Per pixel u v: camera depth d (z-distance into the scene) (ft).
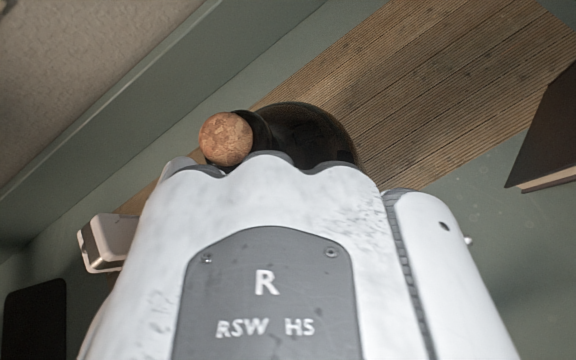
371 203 0.197
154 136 1.412
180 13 1.020
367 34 1.099
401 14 1.061
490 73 0.908
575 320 0.728
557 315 0.743
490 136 0.875
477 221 0.850
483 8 0.954
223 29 1.084
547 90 0.818
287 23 1.201
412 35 1.030
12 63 0.908
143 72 1.082
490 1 0.949
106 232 1.043
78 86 1.075
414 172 0.940
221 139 0.390
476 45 0.940
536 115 0.821
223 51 1.170
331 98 1.106
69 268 1.510
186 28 1.025
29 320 1.538
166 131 1.425
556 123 0.663
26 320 1.547
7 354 1.555
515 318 0.774
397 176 0.958
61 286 1.490
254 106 1.241
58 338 1.425
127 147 1.389
